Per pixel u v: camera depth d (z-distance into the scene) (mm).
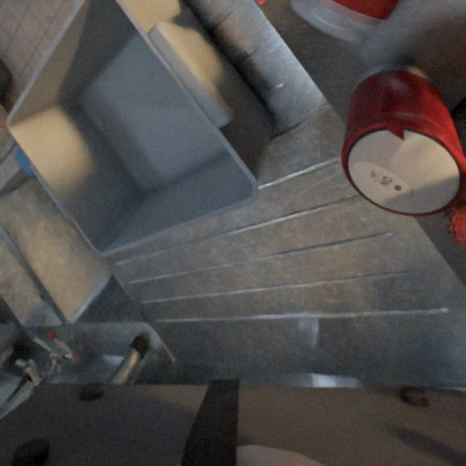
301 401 74
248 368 590
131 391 79
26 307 1356
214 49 358
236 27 365
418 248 347
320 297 443
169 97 448
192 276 582
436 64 277
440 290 351
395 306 387
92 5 309
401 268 365
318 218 399
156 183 529
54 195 469
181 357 713
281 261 457
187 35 330
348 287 413
